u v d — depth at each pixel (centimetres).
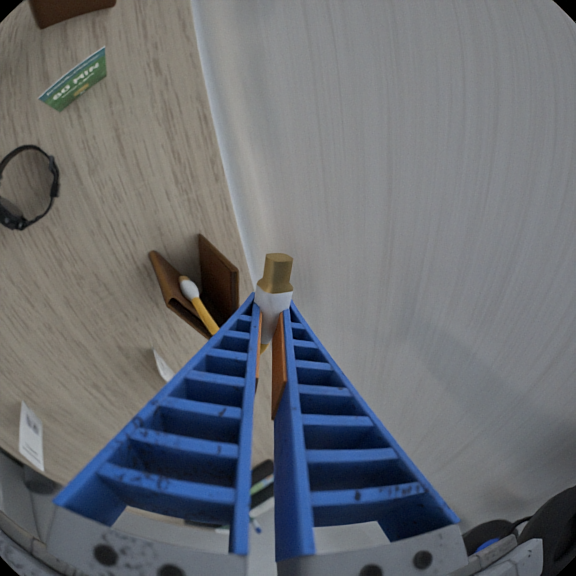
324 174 19.6
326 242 23.8
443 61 8.2
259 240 37.3
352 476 5.8
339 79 13.6
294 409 6.3
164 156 22.9
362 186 17.0
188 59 18.9
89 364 27.4
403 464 5.3
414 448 25.4
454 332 15.4
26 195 16.3
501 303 11.7
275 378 8.8
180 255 28.9
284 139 21.6
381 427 6.2
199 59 19.5
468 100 8.5
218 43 21.6
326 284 27.1
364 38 10.5
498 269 11.2
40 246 19.1
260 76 19.5
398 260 17.3
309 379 8.1
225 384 6.6
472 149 9.7
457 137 10.0
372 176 15.8
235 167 33.0
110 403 31.5
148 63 17.2
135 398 33.7
